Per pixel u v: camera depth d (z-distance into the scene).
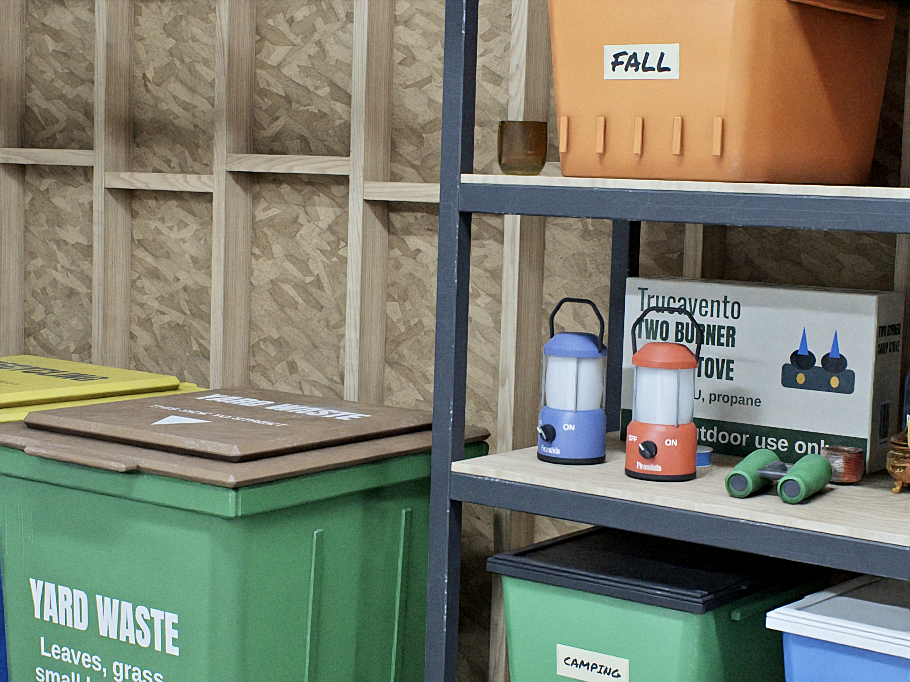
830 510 2.412
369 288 3.601
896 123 2.930
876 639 2.298
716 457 2.842
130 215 4.122
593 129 2.554
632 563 2.682
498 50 3.432
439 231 2.693
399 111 3.598
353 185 3.570
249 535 2.663
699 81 2.430
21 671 2.966
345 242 3.713
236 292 3.860
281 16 3.786
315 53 3.732
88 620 2.846
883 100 2.942
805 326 2.756
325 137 3.729
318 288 3.769
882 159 2.949
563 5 2.556
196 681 2.708
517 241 3.322
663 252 3.227
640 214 2.466
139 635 2.774
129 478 2.726
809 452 2.766
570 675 2.630
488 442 3.508
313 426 2.911
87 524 2.820
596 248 3.318
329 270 3.746
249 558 2.670
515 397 3.356
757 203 2.350
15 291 4.369
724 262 3.146
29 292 4.380
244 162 3.762
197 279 4.001
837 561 2.310
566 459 2.716
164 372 4.089
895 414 2.787
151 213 4.083
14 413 3.139
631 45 2.491
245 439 2.750
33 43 4.309
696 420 2.884
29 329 4.389
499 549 3.396
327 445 2.869
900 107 2.924
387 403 3.668
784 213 2.326
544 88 3.343
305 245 3.785
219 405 3.129
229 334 3.854
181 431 2.811
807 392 2.761
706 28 2.410
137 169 4.103
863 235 2.979
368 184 3.548
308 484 2.739
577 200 2.531
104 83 4.023
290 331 3.829
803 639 2.378
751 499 2.476
